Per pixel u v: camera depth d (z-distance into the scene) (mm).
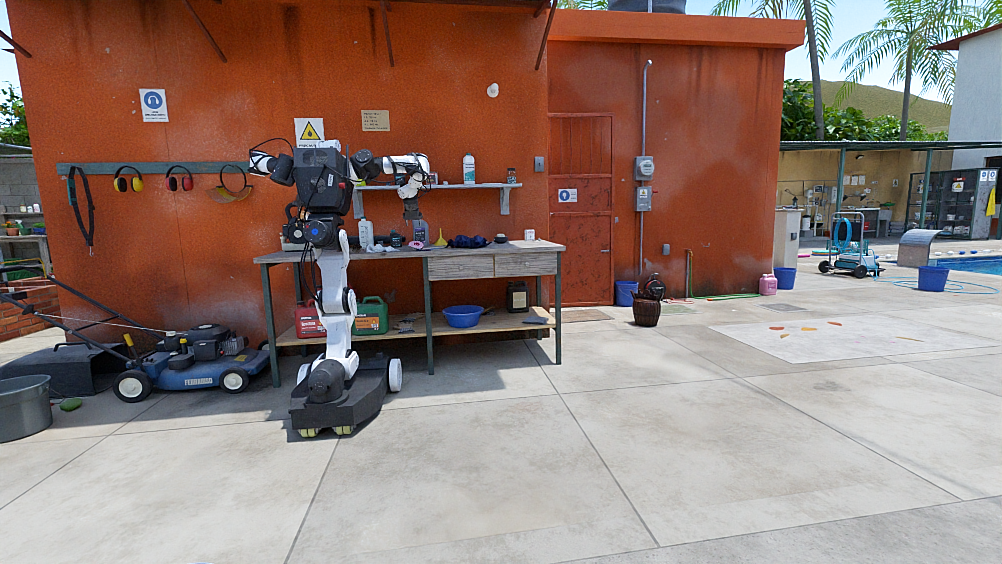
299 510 1613
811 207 12995
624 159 4771
